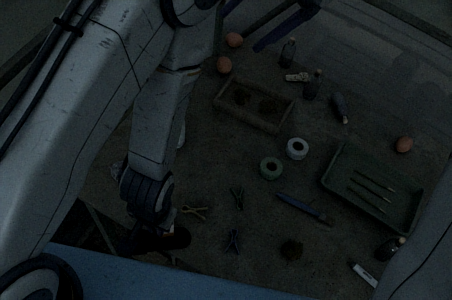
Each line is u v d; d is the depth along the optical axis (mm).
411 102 994
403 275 209
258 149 911
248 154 905
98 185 865
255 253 828
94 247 1639
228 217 851
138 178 466
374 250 842
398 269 215
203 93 960
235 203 863
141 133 397
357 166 906
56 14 770
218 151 904
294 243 821
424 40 812
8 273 274
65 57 230
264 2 977
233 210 857
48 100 235
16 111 242
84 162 285
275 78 989
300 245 819
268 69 999
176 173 881
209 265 816
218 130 924
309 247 837
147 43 250
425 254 194
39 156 239
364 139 939
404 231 842
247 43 1030
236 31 1132
